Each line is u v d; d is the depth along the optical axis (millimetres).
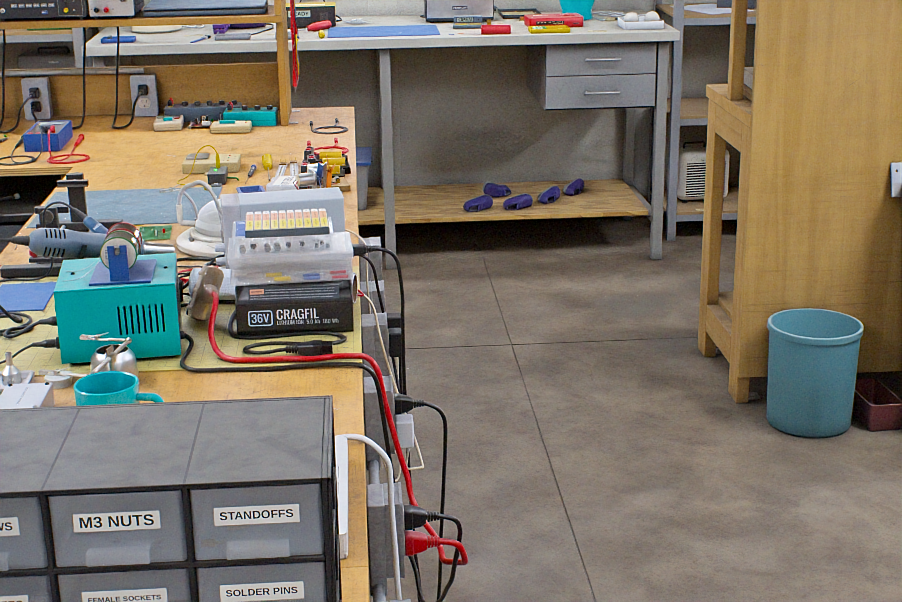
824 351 3736
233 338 2152
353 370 2022
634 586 3091
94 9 3574
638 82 5229
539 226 5949
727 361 4396
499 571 3164
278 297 2143
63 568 978
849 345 3752
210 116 3827
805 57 3735
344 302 2148
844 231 3903
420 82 5827
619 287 5131
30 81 3855
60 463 998
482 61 5817
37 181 3701
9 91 3907
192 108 3817
